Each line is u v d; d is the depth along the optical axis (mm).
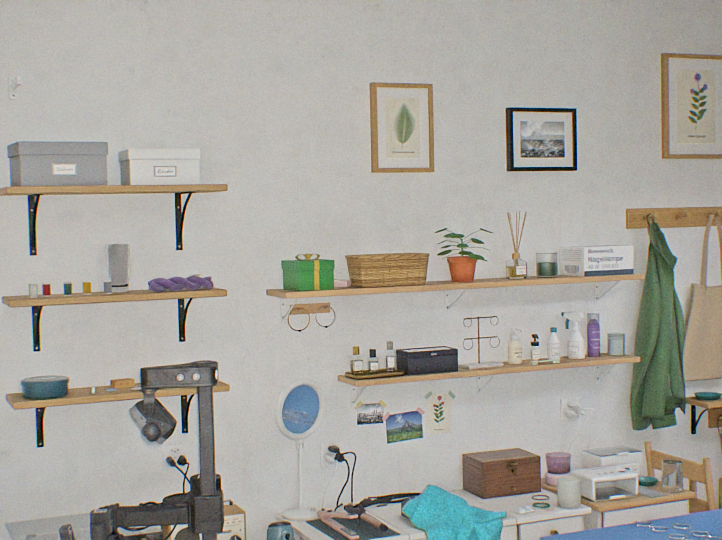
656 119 4634
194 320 3900
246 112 3945
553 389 4487
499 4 4325
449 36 4246
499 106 4342
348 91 4093
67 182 3496
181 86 3851
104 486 3799
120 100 3772
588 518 4082
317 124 4051
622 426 4625
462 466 4286
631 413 4573
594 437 4572
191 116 3869
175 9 3833
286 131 4006
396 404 4217
